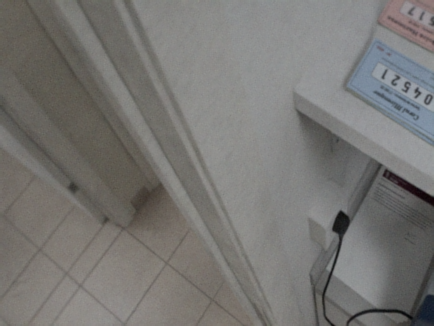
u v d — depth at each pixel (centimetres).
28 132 140.0
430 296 72.7
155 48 24.3
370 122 43.4
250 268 54.2
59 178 166.7
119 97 30.2
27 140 148.3
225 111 33.3
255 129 41.0
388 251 94.6
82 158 159.1
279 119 44.9
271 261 58.6
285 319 80.4
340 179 79.0
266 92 40.1
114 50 26.7
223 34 29.3
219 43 29.3
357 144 44.7
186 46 26.5
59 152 149.2
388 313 89.6
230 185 38.9
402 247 94.9
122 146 176.0
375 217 97.6
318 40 45.8
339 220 71.0
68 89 143.6
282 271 65.5
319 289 91.7
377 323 88.9
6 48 120.1
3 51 119.7
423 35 47.1
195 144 31.8
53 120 143.2
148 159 37.3
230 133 35.3
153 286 187.1
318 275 90.6
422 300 79.2
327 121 45.1
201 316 182.2
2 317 182.6
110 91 29.5
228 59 31.0
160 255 192.4
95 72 28.5
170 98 28.2
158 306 183.9
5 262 191.5
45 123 139.9
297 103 46.2
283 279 67.8
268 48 37.2
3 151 212.8
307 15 41.3
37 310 183.5
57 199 202.9
